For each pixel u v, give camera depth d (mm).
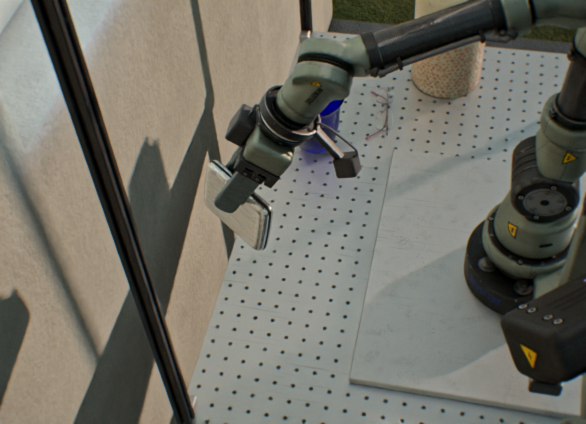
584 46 960
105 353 1377
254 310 1332
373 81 1638
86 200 1226
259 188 1491
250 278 1370
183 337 1775
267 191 1482
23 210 1055
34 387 1152
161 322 1032
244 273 1377
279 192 1479
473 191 1437
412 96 1606
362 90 1624
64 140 1134
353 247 1397
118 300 1399
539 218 1165
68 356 1243
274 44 2169
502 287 1262
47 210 1116
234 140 996
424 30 896
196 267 1793
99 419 1393
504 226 1214
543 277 1217
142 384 1571
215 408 1233
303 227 1428
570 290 617
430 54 899
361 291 1343
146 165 1433
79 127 770
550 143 1085
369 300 1315
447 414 1206
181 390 1145
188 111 1601
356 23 2877
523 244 1200
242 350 1289
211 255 1889
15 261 1054
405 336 1272
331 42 900
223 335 1308
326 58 898
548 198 1131
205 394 1248
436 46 902
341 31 2855
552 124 1057
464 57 1526
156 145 1465
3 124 982
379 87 1627
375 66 904
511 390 1208
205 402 1240
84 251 1244
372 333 1278
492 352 1247
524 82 1616
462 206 1418
